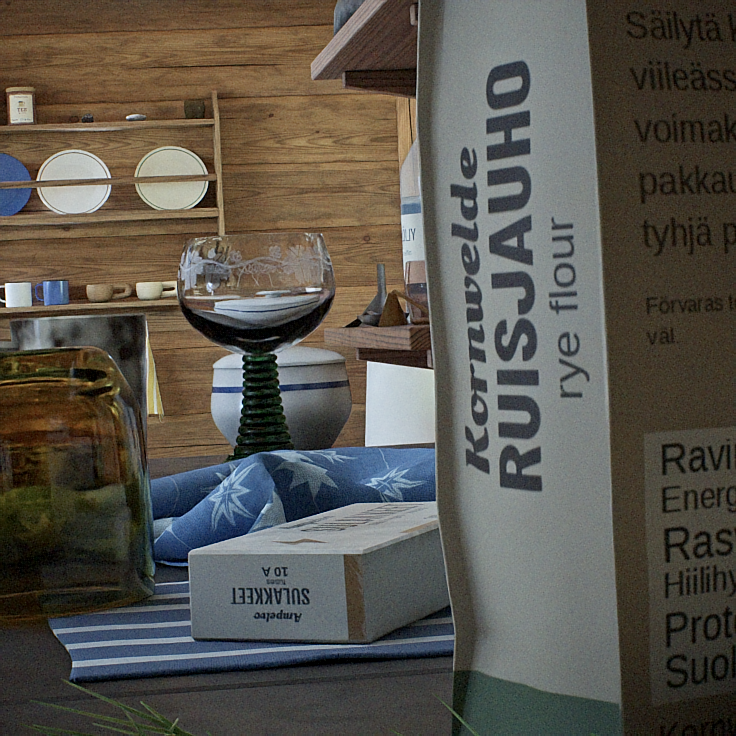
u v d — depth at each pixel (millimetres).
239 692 473
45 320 1105
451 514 388
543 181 354
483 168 371
